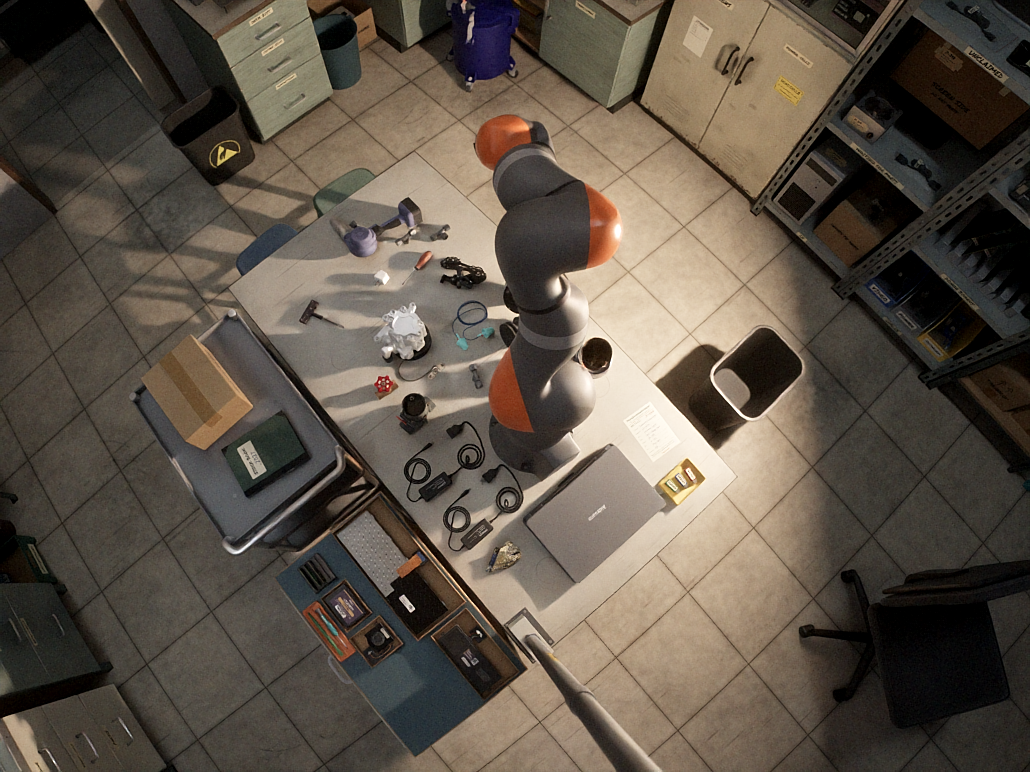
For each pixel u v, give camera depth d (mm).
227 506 1626
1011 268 1767
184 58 2689
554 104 2749
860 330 2360
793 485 2247
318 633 1509
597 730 578
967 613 1647
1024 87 1308
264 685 2267
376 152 2768
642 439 1603
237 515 1618
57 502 2520
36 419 2625
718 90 2189
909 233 1900
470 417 1661
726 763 2039
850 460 2244
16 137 3068
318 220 1848
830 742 2012
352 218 1838
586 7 2238
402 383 1700
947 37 1384
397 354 1712
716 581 2198
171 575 2399
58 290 2776
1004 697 1591
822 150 2051
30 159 3012
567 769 2096
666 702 2116
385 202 1841
